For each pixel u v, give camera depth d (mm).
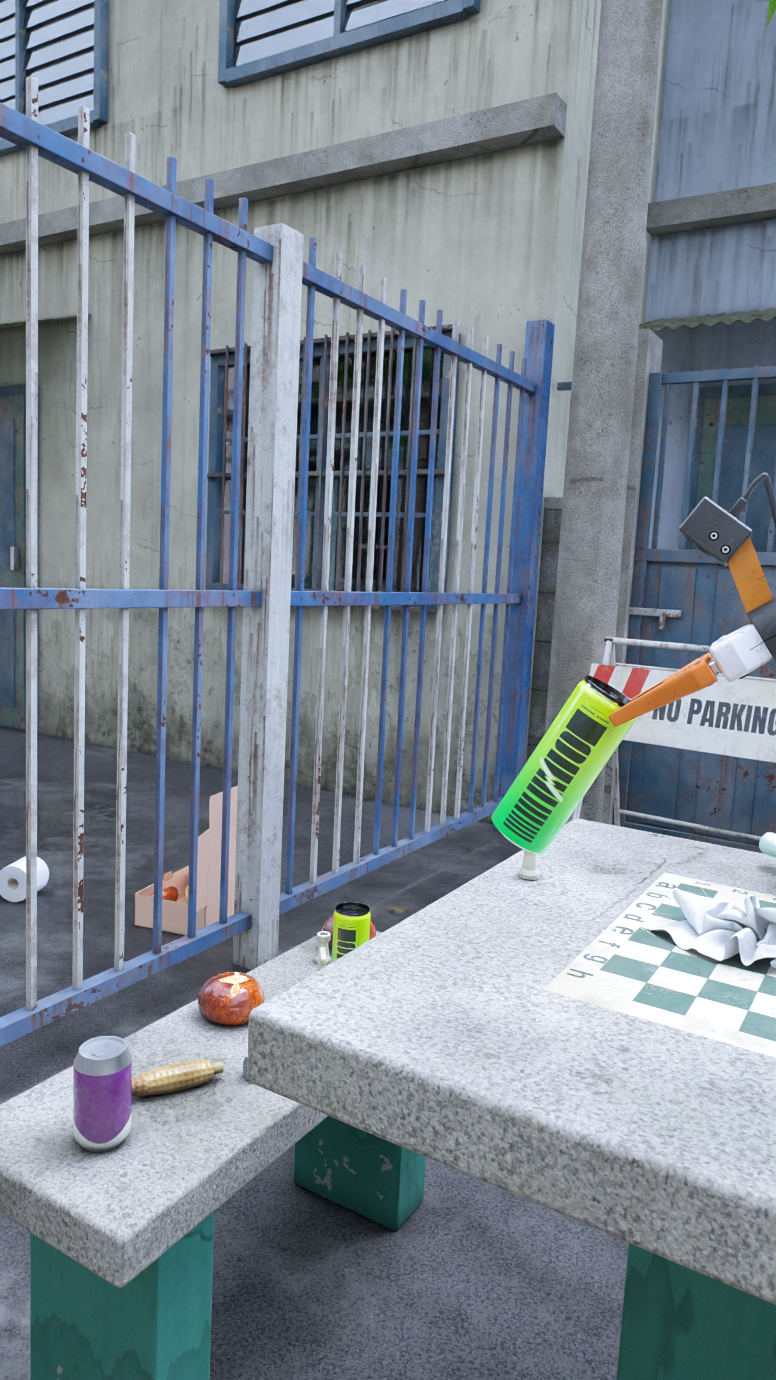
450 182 3982
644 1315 935
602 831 1441
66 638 5513
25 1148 1055
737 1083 728
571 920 1058
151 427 5013
